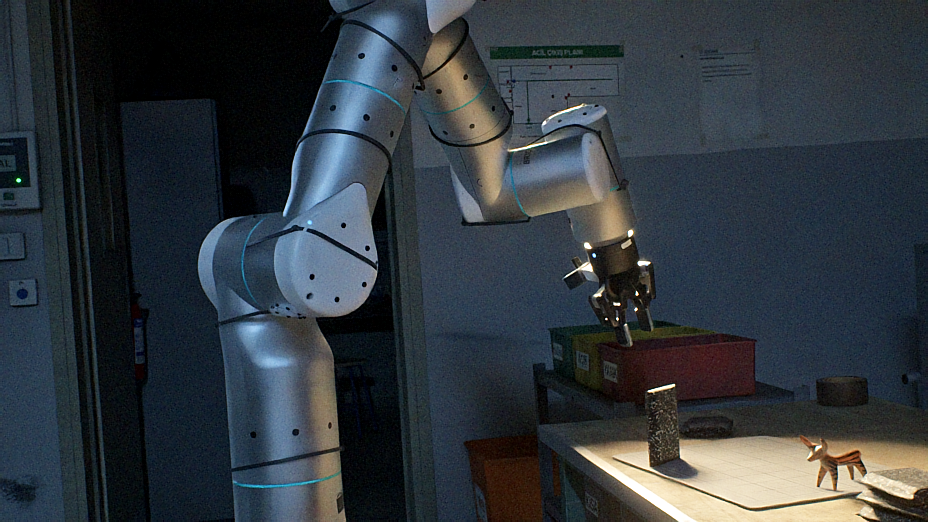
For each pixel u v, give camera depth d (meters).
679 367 2.623
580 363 2.963
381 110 1.379
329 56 8.300
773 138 3.886
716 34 3.848
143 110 4.910
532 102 3.750
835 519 1.560
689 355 2.625
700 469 1.897
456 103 1.619
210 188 4.960
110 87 4.585
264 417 1.356
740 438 2.159
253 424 1.360
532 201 1.730
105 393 3.917
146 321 4.927
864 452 1.968
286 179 8.265
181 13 7.709
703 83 3.842
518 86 3.742
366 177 1.361
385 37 1.394
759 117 3.876
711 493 1.731
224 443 4.987
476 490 3.593
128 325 4.620
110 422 3.982
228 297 1.378
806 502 1.660
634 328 3.121
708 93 3.846
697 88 3.841
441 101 1.616
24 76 3.499
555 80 3.761
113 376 4.125
